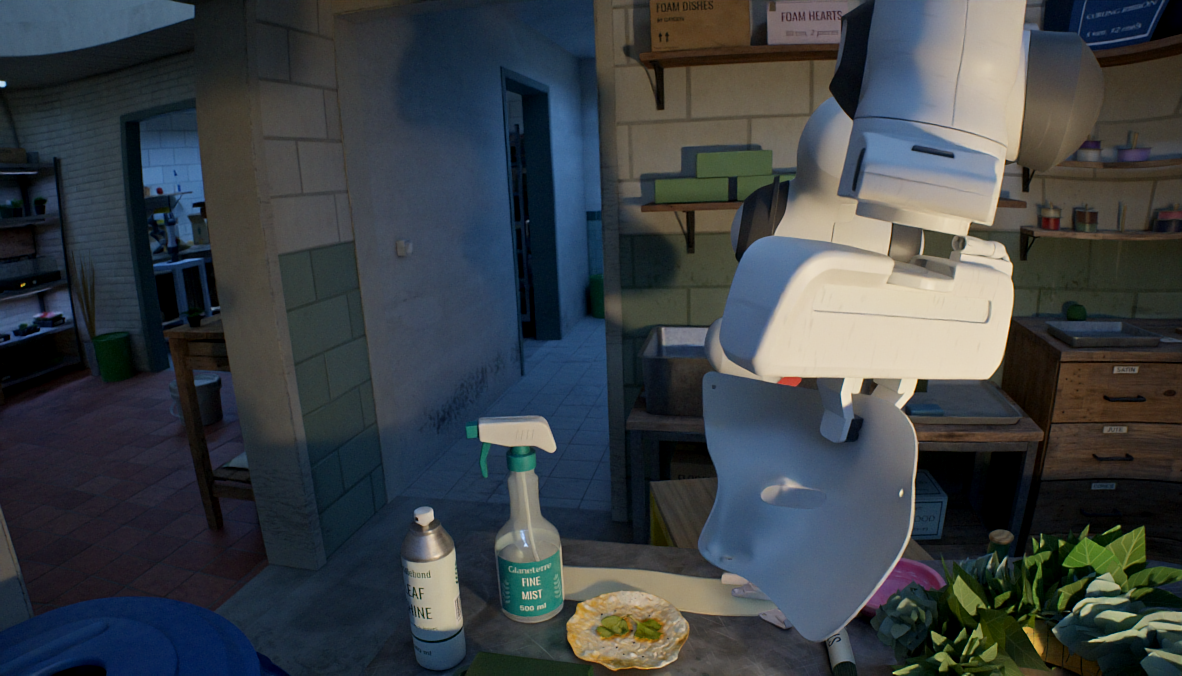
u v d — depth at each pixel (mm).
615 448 2691
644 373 2100
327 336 2561
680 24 2058
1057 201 2109
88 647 919
